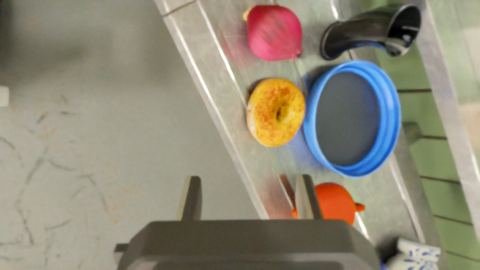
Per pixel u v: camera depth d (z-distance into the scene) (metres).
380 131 0.738
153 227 0.203
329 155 0.693
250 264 0.186
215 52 0.592
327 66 0.688
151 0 1.361
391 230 0.778
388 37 0.620
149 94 1.372
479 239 0.790
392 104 0.729
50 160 1.242
